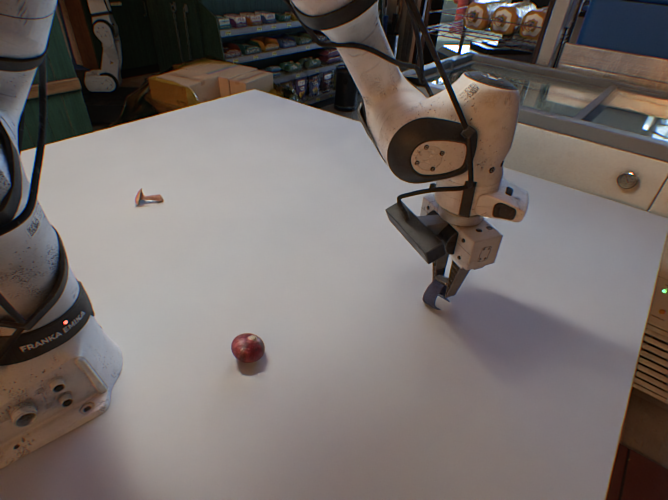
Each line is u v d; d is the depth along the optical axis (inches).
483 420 22.09
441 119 19.83
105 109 120.55
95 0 110.07
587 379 24.56
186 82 82.89
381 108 22.51
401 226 24.62
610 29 63.29
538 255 34.25
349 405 22.39
